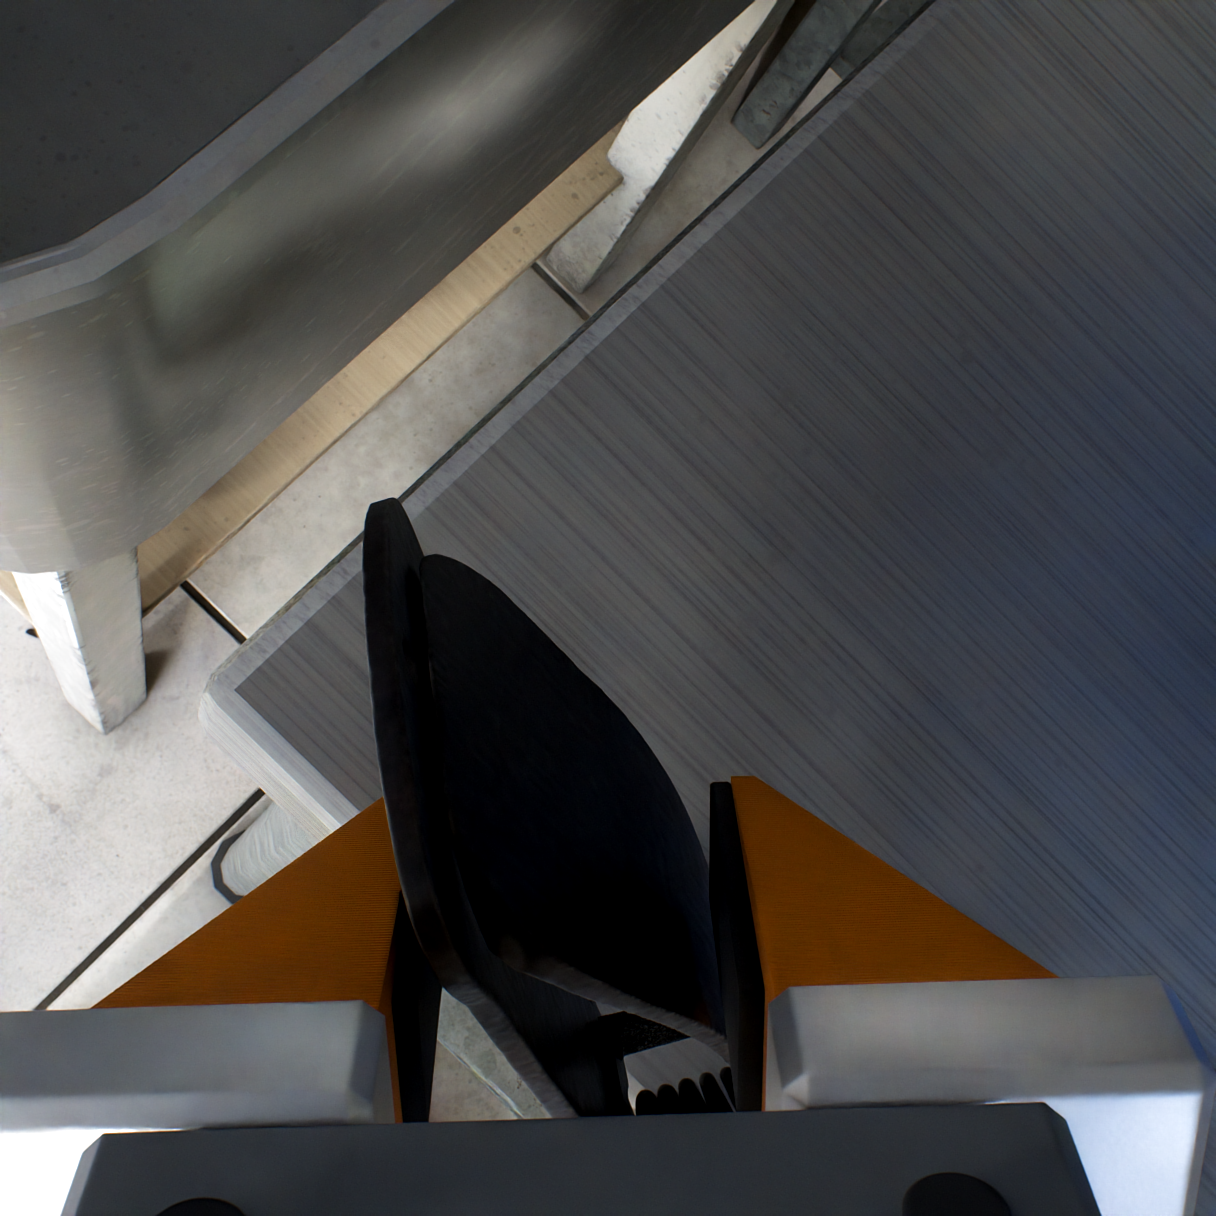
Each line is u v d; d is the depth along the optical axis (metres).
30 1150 0.113
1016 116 0.275
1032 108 0.276
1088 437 0.267
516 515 0.241
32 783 1.050
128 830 1.059
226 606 1.100
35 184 0.567
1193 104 0.285
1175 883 0.256
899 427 0.259
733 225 0.259
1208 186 0.282
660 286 0.254
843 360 0.259
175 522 0.932
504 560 0.240
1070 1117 0.115
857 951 0.133
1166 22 0.287
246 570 1.108
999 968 0.130
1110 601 0.263
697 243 0.257
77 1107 0.113
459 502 0.240
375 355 0.979
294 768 0.227
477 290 1.002
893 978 0.129
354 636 0.232
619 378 0.249
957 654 0.254
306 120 0.267
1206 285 0.278
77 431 0.350
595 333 0.250
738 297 0.257
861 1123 0.104
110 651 0.793
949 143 0.271
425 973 0.142
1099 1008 0.120
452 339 1.174
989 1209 0.095
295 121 0.266
